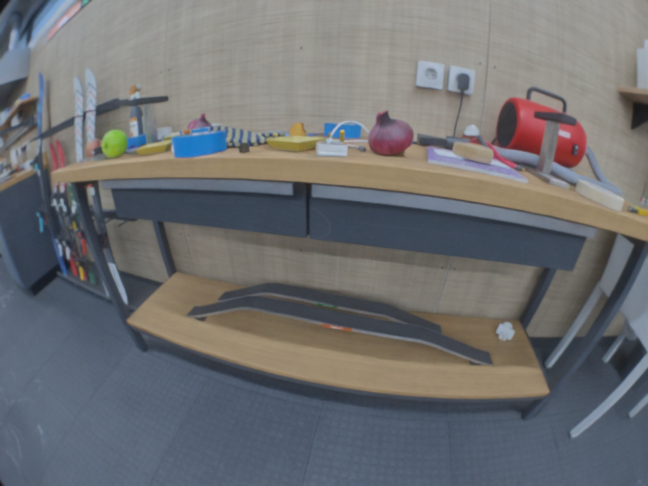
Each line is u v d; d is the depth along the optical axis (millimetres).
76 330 983
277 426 813
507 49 593
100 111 796
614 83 507
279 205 511
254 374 1005
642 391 681
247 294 1023
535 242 453
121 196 571
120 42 707
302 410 882
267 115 837
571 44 505
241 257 1151
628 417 597
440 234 484
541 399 716
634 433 504
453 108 731
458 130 761
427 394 743
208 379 948
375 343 931
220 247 1146
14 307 912
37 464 274
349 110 793
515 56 597
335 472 676
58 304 1103
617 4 304
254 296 918
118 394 767
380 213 485
